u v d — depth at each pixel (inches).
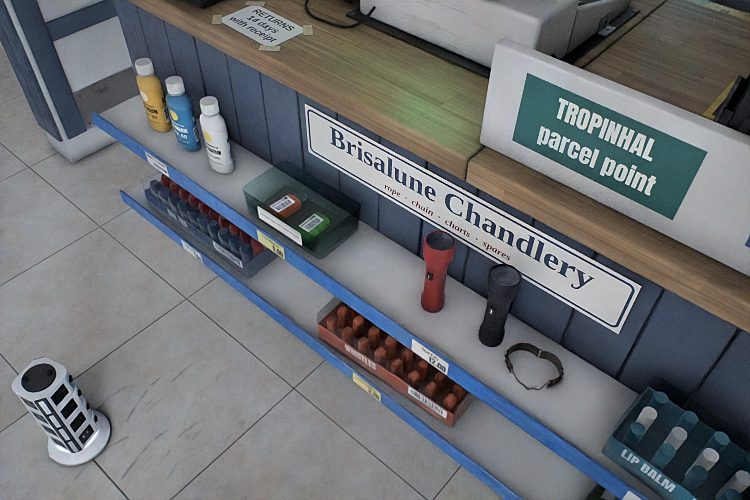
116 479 58.36
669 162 27.53
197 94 52.82
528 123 31.46
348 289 41.18
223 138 47.58
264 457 60.01
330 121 42.43
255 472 58.99
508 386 37.19
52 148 91.75
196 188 48.28
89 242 78.98
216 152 48.51
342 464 59.64
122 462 59.48
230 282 54.57
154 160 50.79
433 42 41.03
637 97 27.15
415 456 60.29
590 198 31.52
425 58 40.51
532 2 36.59
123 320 70.80
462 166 34.01
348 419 62.85
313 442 61.12
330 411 63.43
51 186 86.13
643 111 27.06
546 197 31.52
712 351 31.76
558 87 29.18
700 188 27.26
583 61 40.51
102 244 78.78
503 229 36.95
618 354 36.43
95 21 81.39
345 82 38.46
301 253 44.29
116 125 54.26
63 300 72.64
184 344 68.69
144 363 66.97
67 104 84.02
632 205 30.05
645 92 38.14
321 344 49.11
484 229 38.07
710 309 28.42
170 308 72.03
